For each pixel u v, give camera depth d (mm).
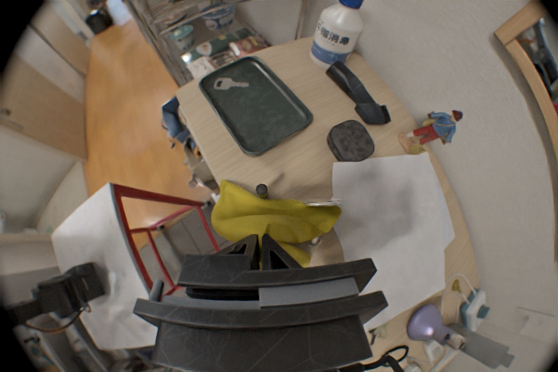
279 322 50
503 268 195
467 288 256
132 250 303
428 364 219
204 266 67
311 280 65
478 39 94
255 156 222
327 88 264
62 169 834
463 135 210
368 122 251
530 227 125
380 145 261
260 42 410
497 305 211
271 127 238
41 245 319
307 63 267
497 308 211
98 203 284
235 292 68
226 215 235
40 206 706
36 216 677
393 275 235
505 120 125
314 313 53
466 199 260
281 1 330
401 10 156
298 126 243
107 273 264
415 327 202
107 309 245
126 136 1081
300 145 244
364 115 248
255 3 410
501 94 112
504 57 77
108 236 280
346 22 170
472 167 220
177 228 1066
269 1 360
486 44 89
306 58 269
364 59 299
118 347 225
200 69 413
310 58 270
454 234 263
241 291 68
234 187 211
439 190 268
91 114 1034
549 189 81
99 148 1024
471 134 195
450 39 131
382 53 253
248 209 206
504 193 170
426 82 219
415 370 194
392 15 176
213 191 1128
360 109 247
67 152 716
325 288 64
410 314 231
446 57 157
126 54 1164
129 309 261
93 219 276
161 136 1127
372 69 286
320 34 205
